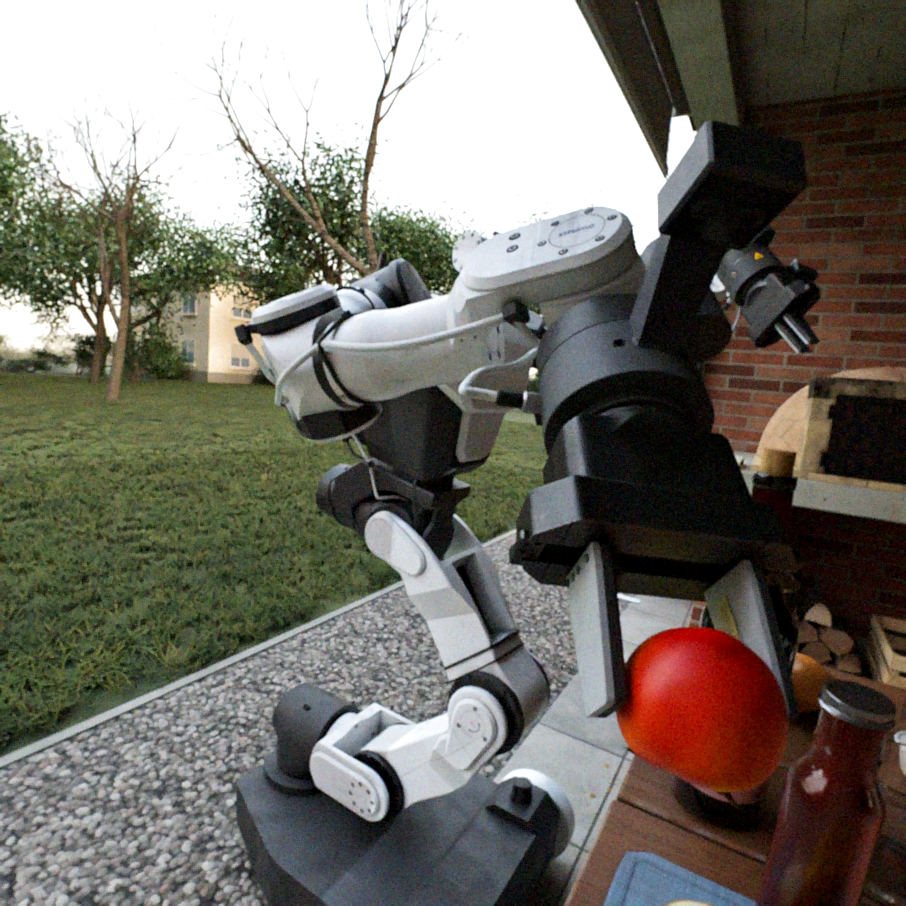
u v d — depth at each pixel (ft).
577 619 0.692
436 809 3.683
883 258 7.984
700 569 0.777
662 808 1.448
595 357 0.847
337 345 1.255
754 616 0.664
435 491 2.996
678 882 1.205
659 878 1.214
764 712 0.526
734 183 0.634
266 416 37.544
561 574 0.764
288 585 8.659
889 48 6.821
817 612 6.703
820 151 8.290
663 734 0.541
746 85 8.153
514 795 3.635
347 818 3.535
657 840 1.337
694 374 0.833
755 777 0.517
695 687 0.537
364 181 34.914
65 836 3.716
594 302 0.936
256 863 3.434
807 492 6.082
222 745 4.875
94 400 39.298
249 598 7.903
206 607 7.391
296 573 9.098
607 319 0.894
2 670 5.441
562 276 1.002
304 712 3.779
